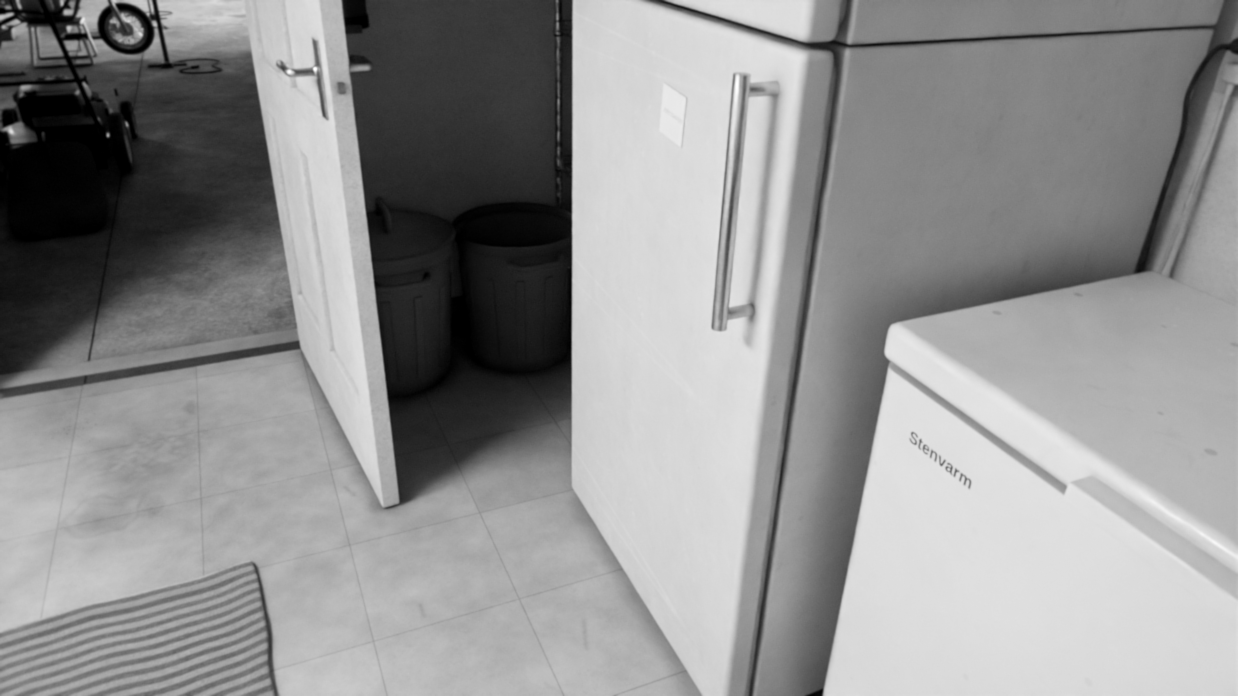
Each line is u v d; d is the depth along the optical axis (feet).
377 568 6.340
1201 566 2.613
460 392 8.484
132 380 8.505
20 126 14.138
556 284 8.511
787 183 3.553
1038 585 3.329
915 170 3.789
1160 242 4.781
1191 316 3.993
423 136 8.679
